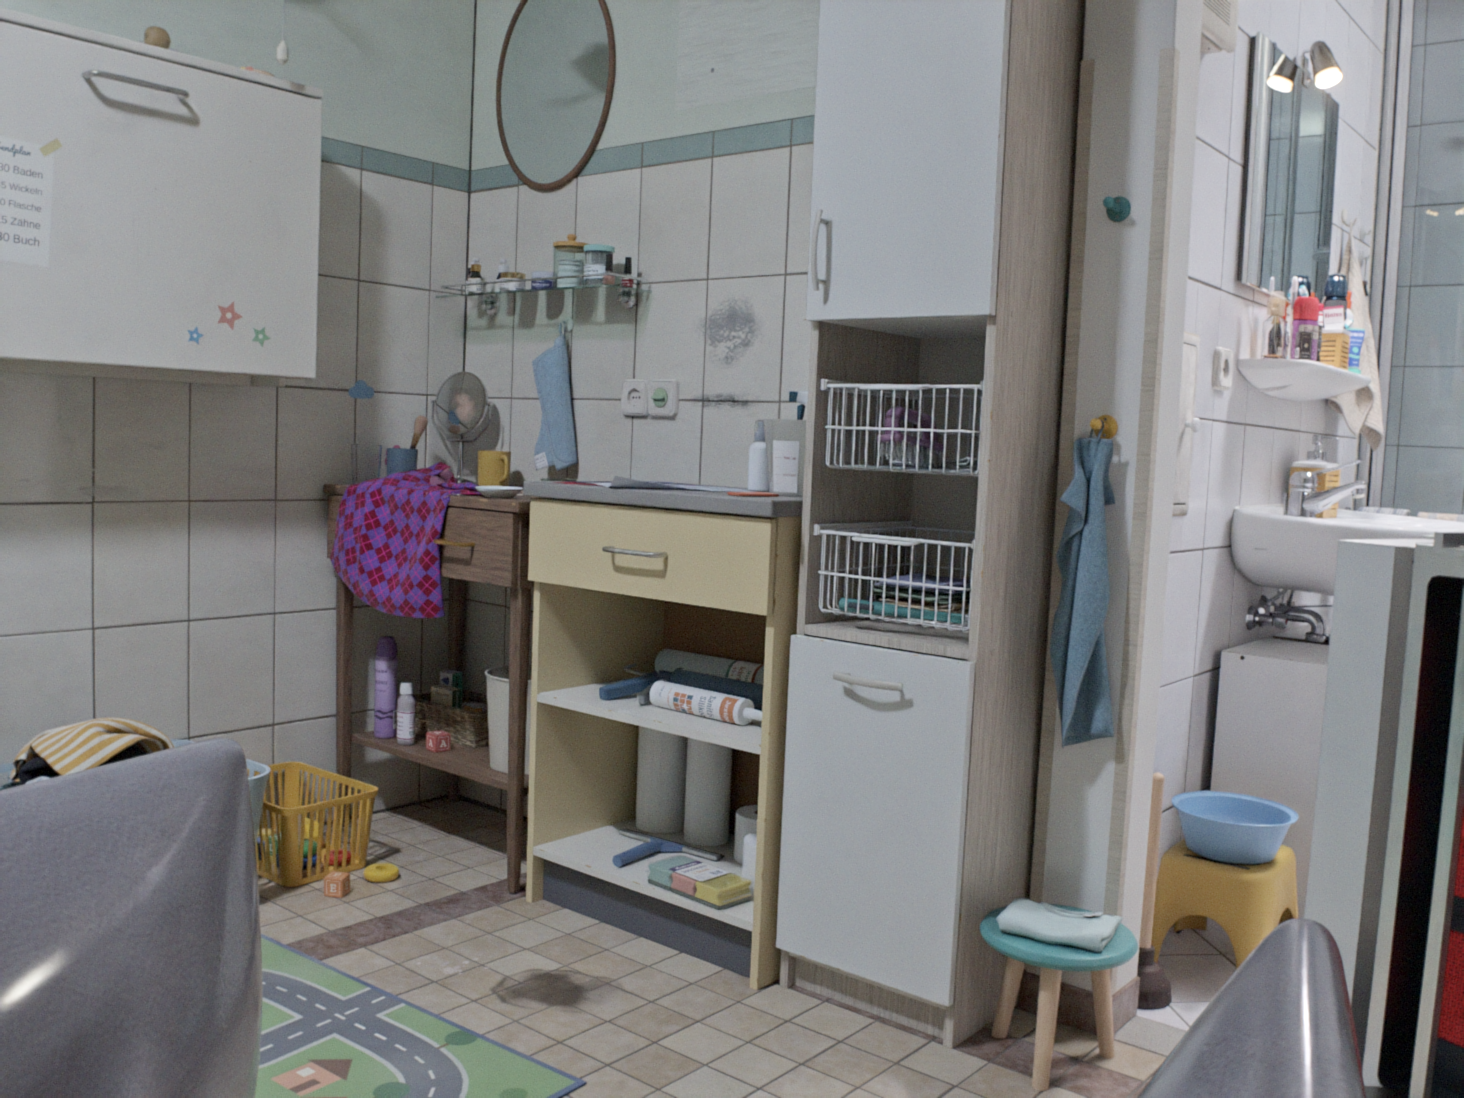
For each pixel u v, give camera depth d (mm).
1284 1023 472
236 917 767
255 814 2401
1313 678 2454
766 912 2179
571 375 2937
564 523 2408
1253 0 2473
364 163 2906
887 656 2013
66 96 2207
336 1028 1953
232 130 2454
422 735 2995
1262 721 2519
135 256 2331
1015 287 1926
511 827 2566
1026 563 2033
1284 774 2495
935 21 1912
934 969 1980
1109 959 1842
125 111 2290
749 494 2174
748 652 2627
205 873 745
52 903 633
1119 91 1969
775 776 2164
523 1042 1950
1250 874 2213
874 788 2038
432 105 3035
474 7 3101
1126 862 2039
